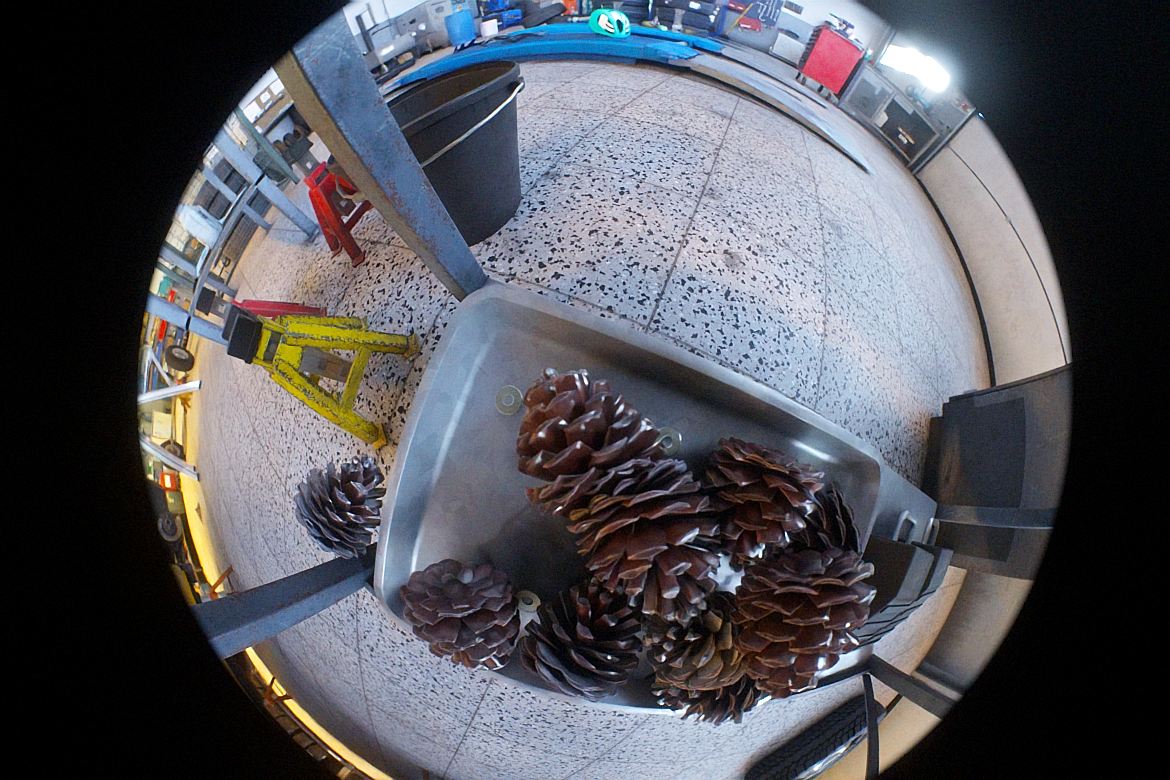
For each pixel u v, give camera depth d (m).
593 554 0.158
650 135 0.443
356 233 0.382
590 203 0.392
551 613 0.137
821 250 0.405
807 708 0.219
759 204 0.415
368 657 0.228
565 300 0.358
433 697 0.226
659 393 0.216
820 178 0.470
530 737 0.220
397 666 0.235
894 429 0.348
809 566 0.098
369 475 0.174
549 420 0.131
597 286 0.364
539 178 0.402
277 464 0.287
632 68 0.575
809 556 0.118
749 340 0.359
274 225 0.424
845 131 0.687
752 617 0.089
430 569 0.152
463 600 0.126
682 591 0.119
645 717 0.245
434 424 0.184
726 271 0.378
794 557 0.123
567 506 0.141
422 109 0.202
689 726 0.236
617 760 0.204
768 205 0.416
